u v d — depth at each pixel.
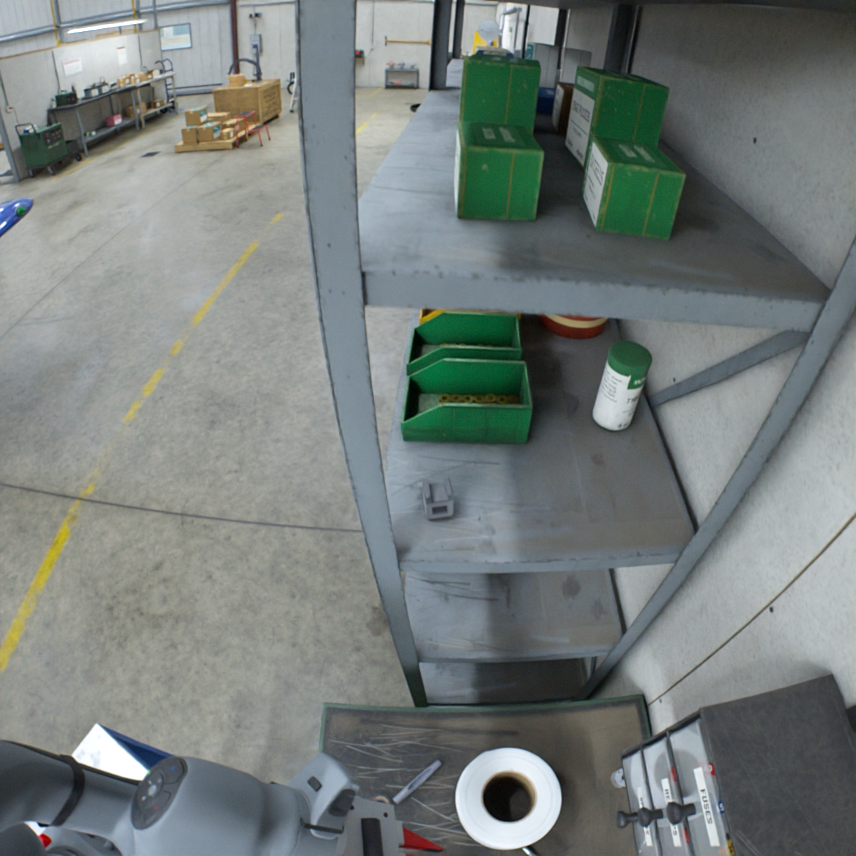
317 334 3.019
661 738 0.422
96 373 2.421
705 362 0.694
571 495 0.688
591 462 0.742
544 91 0.921
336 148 0.270
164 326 2.873
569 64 1.117
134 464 1.997
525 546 0.613
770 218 0.533
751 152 0.566
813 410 0.453
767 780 0.288
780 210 0.513
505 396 0.819
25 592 1.344
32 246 3.570
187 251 3.714
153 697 1.232
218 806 0.259
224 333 2.903
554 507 0.668
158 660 1.342
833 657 0.371
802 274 0.427
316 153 0.270
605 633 0.897
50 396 2.198
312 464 2.220
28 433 1.959
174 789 0.247
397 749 0.657
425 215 0.416
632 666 0.868
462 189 0.401
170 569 1.641
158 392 2.402
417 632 0.855
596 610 0.937
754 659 0.495
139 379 2.453
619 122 0.551
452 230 0.396
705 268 0.400
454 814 0.584
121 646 1.333
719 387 0.650
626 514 0.670
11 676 1.082
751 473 0.518
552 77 1.215
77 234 3.830
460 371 0.789
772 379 0.528
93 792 0.251
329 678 1.464
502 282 0.345
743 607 0.537
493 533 0.623
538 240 0.399
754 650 0.499
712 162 0.671
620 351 0.738
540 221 0.433
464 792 0.545
